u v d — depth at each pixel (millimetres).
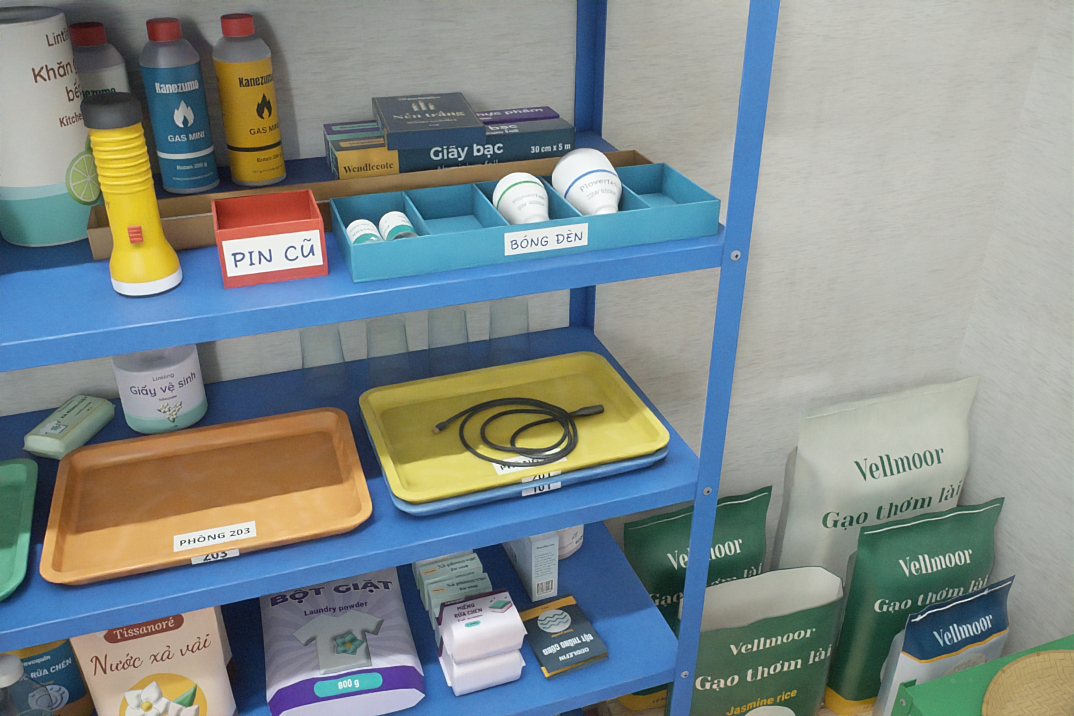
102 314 855
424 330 1453
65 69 941
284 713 1193
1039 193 1634
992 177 1689
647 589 1707
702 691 1562
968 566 1728
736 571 1759
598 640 1353
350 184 1084
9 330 827
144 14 1120
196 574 1018
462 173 1123
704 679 1550
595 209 1002
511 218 997
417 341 1458
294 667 1236
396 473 1109
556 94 1341
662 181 1131
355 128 1205
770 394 1762
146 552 1042
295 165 1231
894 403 1746
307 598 1348
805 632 1562
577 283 971
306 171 1210
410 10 1220
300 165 1231
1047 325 1664
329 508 1112
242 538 1063
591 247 985
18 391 1286
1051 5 1547
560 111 1355
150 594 991
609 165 1031
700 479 1162
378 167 1156
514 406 1278
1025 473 1767
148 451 1198
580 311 1524
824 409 1690
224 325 866
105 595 989
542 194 1005
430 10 1228
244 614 1416
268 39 1179
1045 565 1755
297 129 1244
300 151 1259
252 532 1072
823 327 1726
